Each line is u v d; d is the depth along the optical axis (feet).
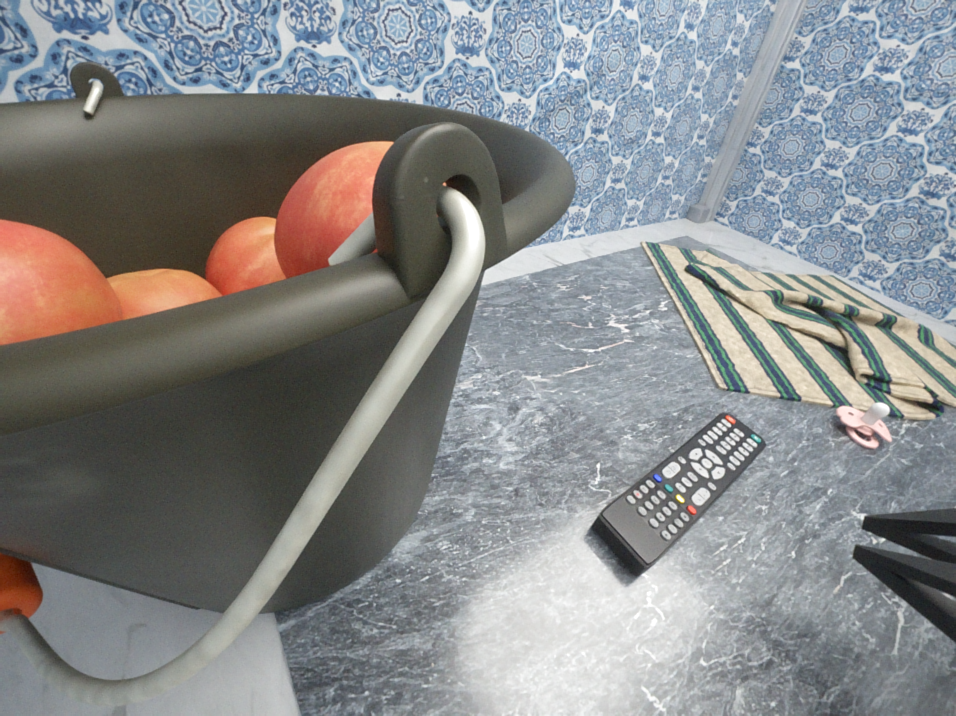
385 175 0.167
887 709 0.599
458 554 0.794
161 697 0.547
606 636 0.685
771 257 2.487
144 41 0.844
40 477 0.211
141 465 0.237
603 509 0.837
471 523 0.854
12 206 0.572
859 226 2.213
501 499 0.910
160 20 0.838
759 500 0.951
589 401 1.203
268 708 0.558
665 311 1.701
